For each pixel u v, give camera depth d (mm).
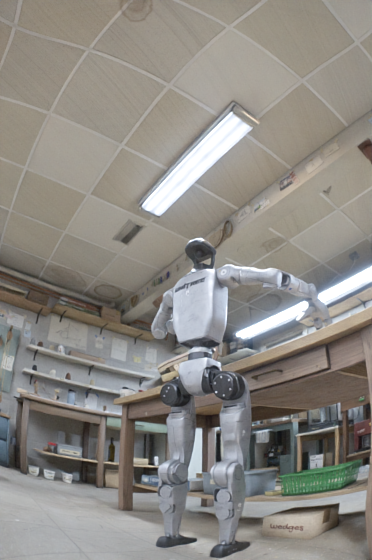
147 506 1813
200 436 3615
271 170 2382
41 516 895
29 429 2932
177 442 1060
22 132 2018
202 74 1715
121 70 1674
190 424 1108
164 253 3339
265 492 1052
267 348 4521
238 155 2277
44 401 2709
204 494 1243
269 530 867
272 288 1104
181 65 1658
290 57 1524
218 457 4209
